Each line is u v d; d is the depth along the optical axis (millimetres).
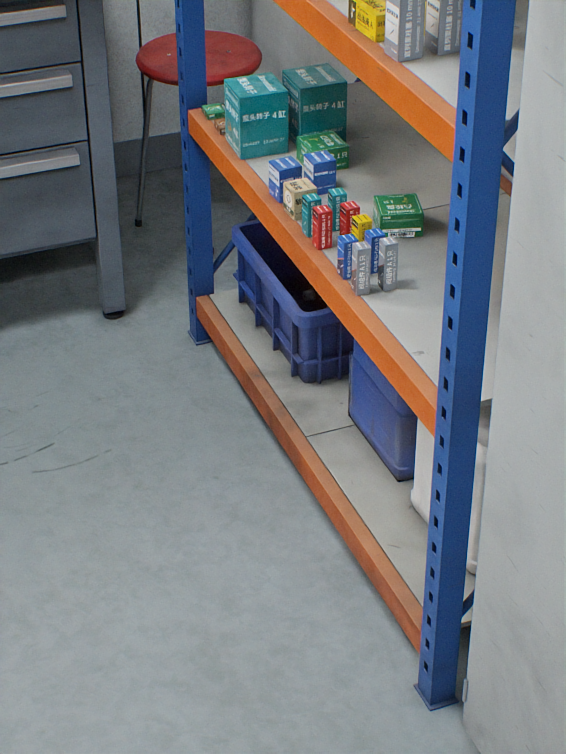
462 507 2162
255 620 2550
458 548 2206
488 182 1861
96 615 2562
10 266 3549
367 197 2641
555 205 1660
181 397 3099
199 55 2899
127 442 2971
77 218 3175
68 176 3114
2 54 2918
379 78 2042
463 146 1842
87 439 2979
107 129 3090
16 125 3009
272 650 2491
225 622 2546
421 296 2362
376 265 2413
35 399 3095
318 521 2767
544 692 1964
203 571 2654
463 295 1945
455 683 2376
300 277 3233
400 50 2023
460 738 2331
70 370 3183
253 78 2768
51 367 3193
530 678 1996
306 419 2830
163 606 2580
